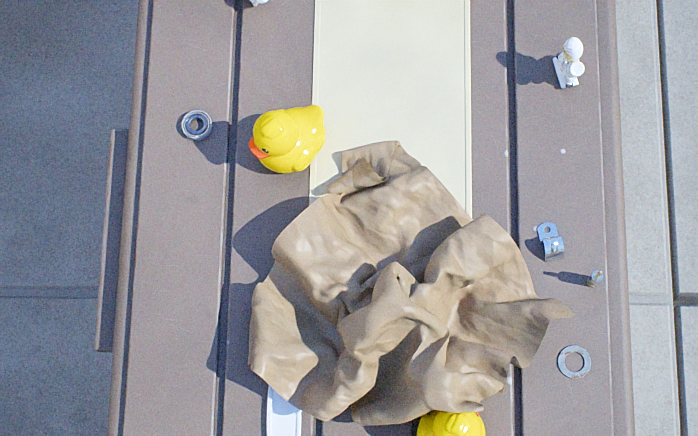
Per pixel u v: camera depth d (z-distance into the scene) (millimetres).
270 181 1153
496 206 1142
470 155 1155
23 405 1656
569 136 1160
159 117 1174
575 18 1194
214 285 1126
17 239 1722
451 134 1161
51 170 1750
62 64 1796
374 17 1197
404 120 1166
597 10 1204
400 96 1173
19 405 1657
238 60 1197
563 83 1168
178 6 1206
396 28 1193
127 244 1148
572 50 1115
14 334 1684
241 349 1109
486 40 1189
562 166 1152
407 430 1086
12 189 1743
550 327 1109
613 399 1098
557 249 1115
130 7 1819
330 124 1167
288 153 1116
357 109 1170
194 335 1114
